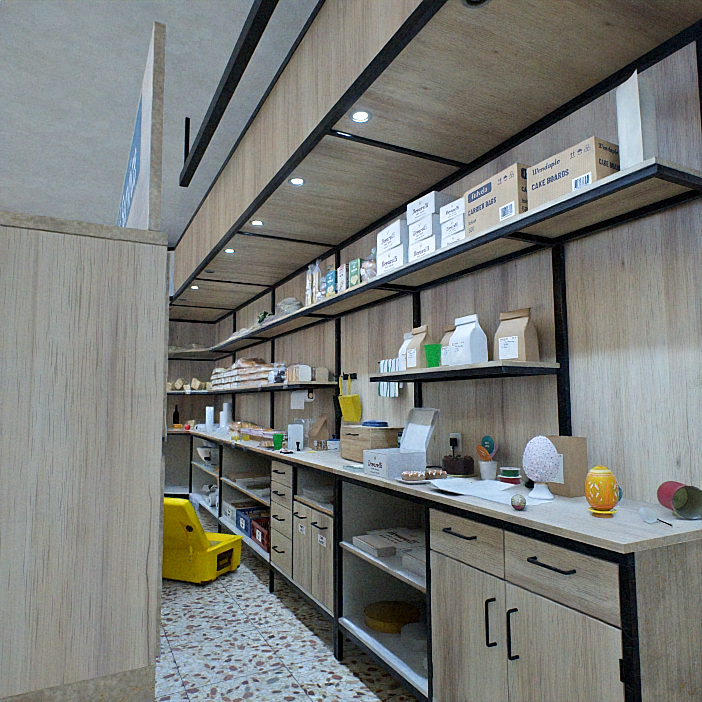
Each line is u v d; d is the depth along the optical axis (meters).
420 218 2.418
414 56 1.730
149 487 0.748
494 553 1.584
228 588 3.469
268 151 2.840
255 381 4.576
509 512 1.543
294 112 2.494
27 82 3.322
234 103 3.565
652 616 1.222
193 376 7.197
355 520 2.590
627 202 1.649
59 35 2.899
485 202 1.996
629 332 1.766
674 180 1.426
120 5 2.682
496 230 1.908
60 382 0.708
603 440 1.839
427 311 2.816
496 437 2.313
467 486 2.006
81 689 0.690
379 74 1.805
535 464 1.725
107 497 0.722
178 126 3.859
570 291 1.988
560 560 1.367
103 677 0.703
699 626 1.298
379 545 2.333
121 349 0.746
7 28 2.843
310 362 4.244
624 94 1.548
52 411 0.701
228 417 5.911
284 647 2.631
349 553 2.561
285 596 3.322
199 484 6.035
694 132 1.599
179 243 5.515
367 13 1.855
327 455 3.211
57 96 3.475
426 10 1.515
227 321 6.782
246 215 3.177
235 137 4.022
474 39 1.650
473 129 2.195
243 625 2.893
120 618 0.717
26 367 0.692
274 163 2.739
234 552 3.763
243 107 3.613
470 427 2.470
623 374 1.780
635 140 1.500
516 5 1.509
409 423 2.507
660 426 1.659
